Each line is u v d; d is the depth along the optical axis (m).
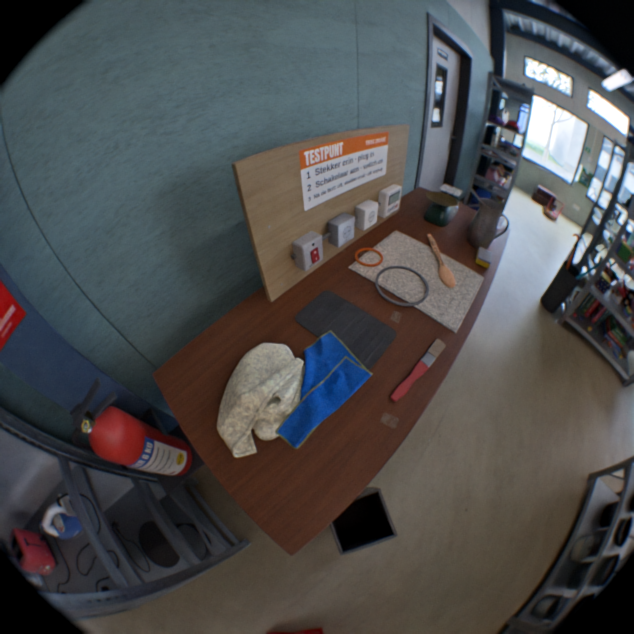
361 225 0.811
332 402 0.531
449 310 0.675
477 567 0.642
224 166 0.609
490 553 0.679
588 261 1.374
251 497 0.408
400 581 0.699
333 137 0.530
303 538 0.352
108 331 0.576
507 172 2.414
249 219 0.509
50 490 0.310
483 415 1.250
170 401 0.543
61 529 0.203
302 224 0.646
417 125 1.185
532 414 1.179
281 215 0.572
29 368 0.269
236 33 0.315
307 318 0.682
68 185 0.293
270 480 0.433
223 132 0.534
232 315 0.710
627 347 1.081
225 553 0.665
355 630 0.489
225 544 0.799
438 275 0.768
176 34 0.220
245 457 0.464
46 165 0.211
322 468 0.447
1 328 0.181
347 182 0.677
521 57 1.499
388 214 0.901
